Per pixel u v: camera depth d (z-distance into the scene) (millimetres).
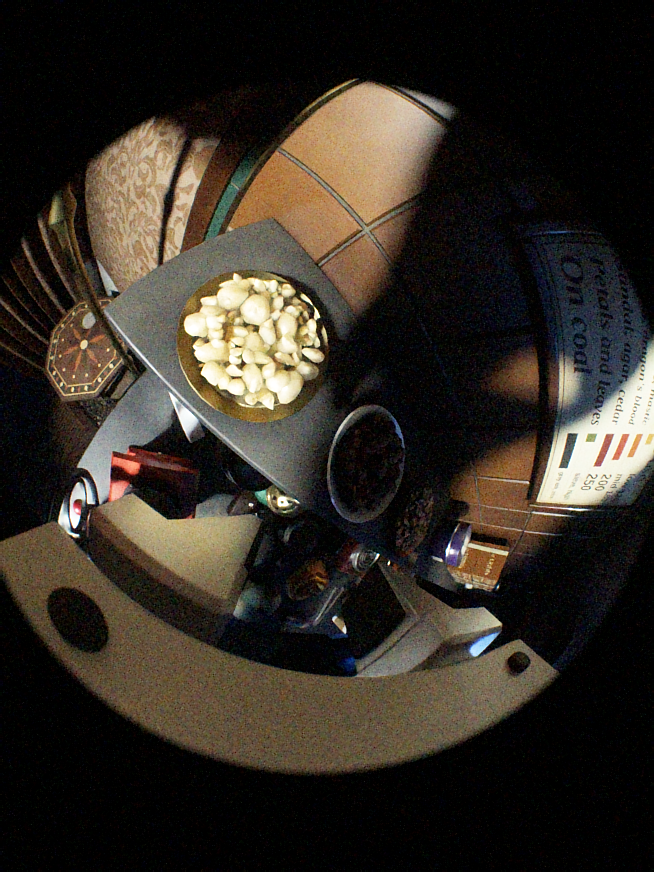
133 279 363
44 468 513
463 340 129
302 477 137
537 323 75
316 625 583
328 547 521
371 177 65
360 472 136
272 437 124
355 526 168
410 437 216
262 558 479
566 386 77
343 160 59
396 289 129
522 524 238
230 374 96
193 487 286
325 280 147
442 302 115
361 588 55
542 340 80
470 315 109
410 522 192
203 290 87
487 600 982
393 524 193
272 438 124
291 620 483
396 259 109
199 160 73
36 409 481
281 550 512
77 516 221
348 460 135
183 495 276
